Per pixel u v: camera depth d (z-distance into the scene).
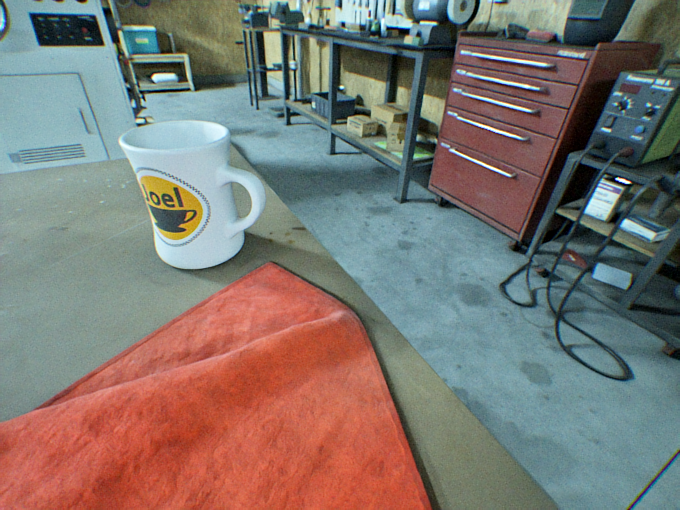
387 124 2.522
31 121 1.715
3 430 0.193
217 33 4.952
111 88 1.816
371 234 1.888
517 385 1.147
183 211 0.298
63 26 1.652
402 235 1.892
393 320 1.368
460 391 1.121
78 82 1.727
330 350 0.251
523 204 1.596
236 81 5.403
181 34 4.751
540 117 1.427
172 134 0.330
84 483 0.174
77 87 1.735
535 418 1.055
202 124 0.330
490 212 1.769
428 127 2.674
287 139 3.191
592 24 1.307
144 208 0.430
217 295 0.302
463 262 1.706
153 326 0.275
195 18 4.737
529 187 1.549
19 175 0.495
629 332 1.362
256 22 4.026
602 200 1.317
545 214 1.456
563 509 0.861
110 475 0.178
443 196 2.034
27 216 0.404
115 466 0.182
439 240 1.864
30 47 1.599
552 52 1.327
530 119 1.466
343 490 0.183
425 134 2.637
